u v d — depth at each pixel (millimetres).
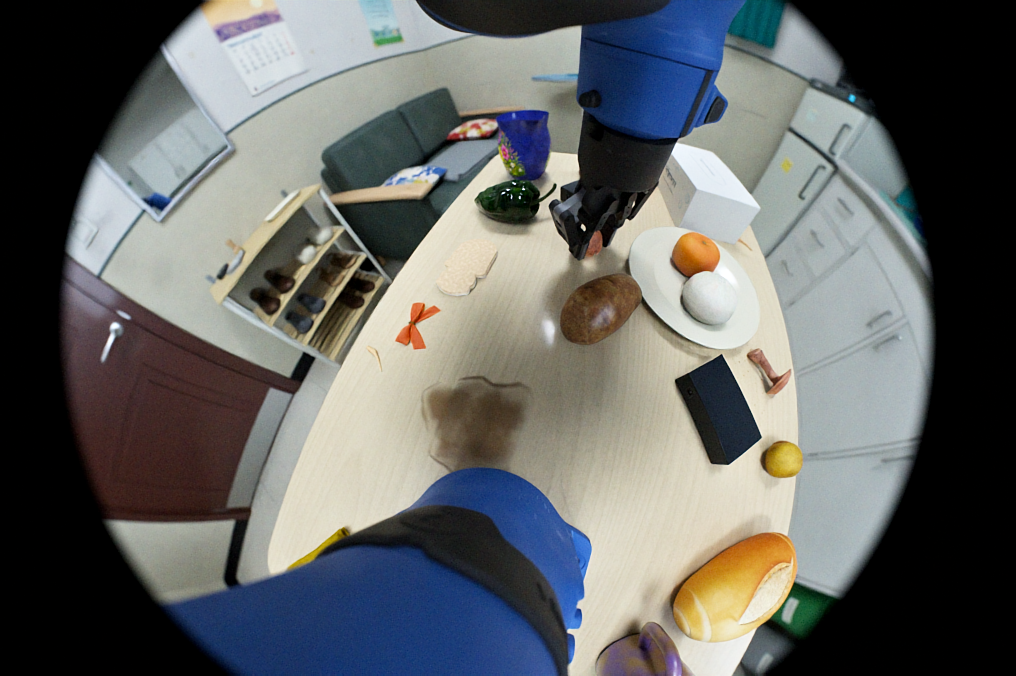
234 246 580
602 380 206
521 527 105
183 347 484
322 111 732
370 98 923
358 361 260
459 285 276
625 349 216
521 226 326
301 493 186
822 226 446
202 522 448
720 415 143
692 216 250
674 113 78
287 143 667
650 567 116
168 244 358
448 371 236
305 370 1138
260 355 860
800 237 599
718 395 151
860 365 259
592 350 222
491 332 250
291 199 682
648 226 293
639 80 69
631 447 172
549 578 74
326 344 1104
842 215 321
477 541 69
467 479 160
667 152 111
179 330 456
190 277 476
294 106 597
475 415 210
